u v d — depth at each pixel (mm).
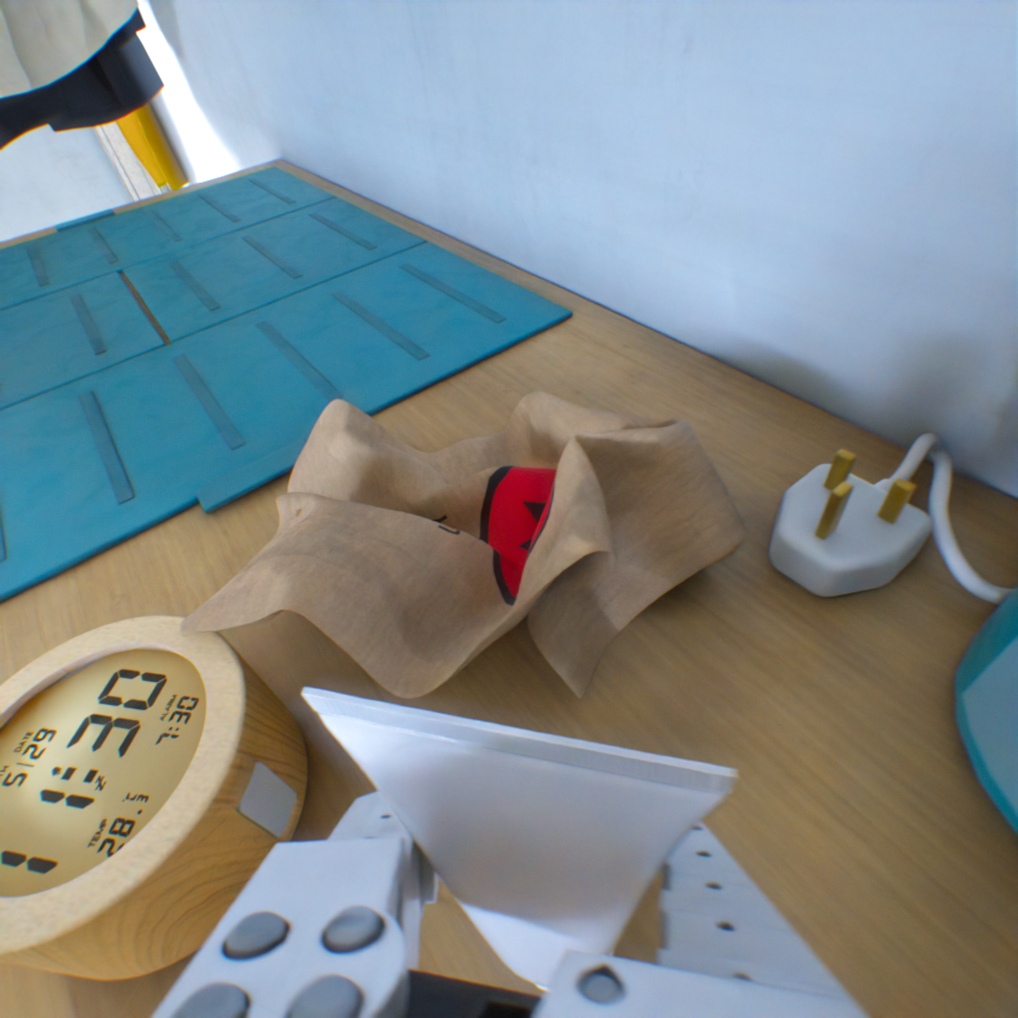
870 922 150
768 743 184
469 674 212
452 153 445
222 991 51
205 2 696
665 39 265
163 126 1259
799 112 236
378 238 510
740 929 74
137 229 601
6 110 866
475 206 457
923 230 222
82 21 753
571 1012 53
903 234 228
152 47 999
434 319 395
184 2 755
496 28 344
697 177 288
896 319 246
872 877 157
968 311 224
